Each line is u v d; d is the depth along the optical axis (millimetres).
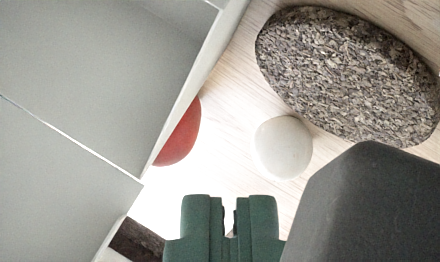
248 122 675
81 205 569
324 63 536
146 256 4469
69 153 570
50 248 569
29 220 569
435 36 490
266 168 625
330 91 557
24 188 569
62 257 569
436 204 100
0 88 569
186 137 652
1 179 569
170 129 539
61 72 580
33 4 591
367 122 564
